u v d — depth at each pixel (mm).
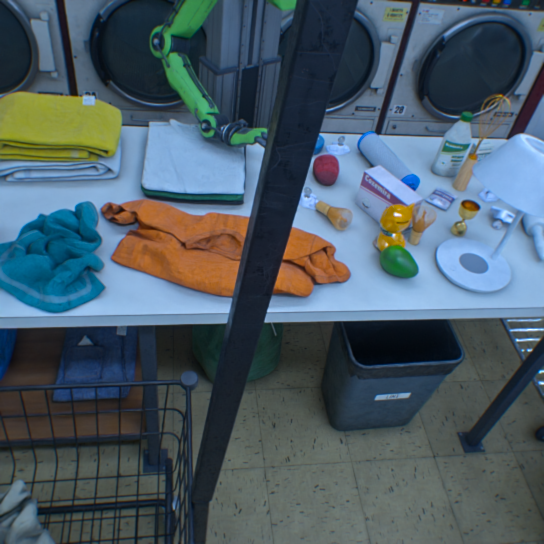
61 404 1720
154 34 1580
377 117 3269
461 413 2122
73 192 1453
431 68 2962
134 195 1472
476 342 2380
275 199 533
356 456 1949
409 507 1844
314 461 1918
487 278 1378
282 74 464
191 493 1047
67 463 1817
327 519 1786
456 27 2884
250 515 1767
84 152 1429
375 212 1501
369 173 1471
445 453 1997
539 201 1157
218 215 1381
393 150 1773
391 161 1606
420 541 1772
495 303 1343
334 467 1912
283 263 1324
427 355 1944
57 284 1181
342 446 1970
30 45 2699
